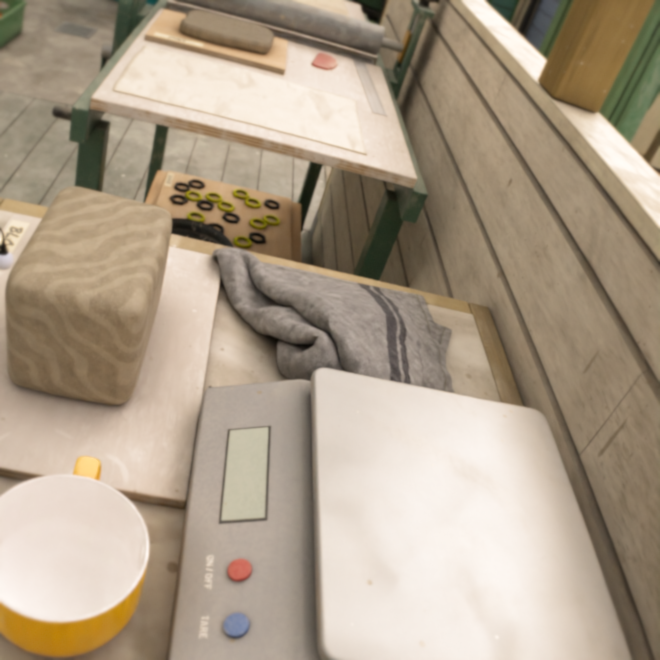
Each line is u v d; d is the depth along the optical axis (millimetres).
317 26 1389
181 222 1600
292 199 2710
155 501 502
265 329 667
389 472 486
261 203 2091
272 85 1141
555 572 458
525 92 915
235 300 710
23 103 2690
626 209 630
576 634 421
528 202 839
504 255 879
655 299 564
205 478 490
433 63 1384
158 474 514
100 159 1035
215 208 1986
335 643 371
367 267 1187
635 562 519
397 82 1461
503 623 413
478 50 1127
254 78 1142
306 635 390
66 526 449
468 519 473
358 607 394
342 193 2083
